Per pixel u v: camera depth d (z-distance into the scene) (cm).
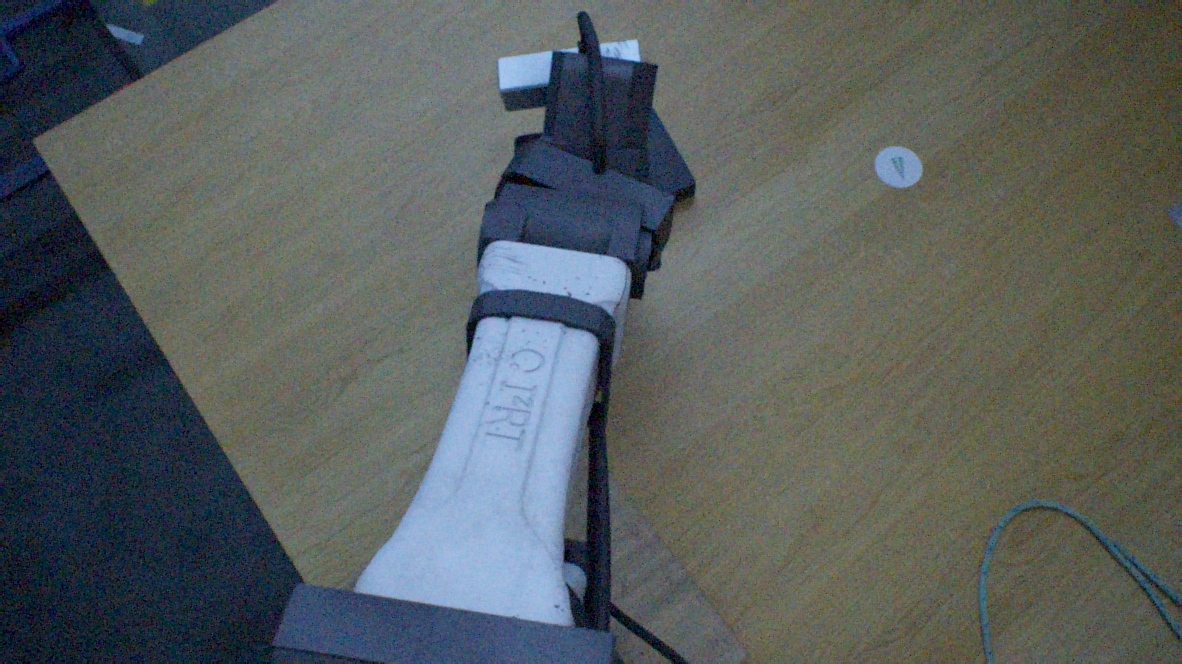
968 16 84.4
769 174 78.7
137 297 75.2
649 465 70.0
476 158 79.6
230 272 76.0
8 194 158.1
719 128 80.4
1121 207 77.3
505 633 24.2
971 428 70.7
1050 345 73.1
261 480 69.8
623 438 70.7
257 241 76.9
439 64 83.0
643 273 40.7
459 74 82.6
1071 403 71.4
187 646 147.3
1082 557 67.3
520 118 80.9
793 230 76.8
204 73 82.9
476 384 32.1
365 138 80.4
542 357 33.1
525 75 54.6
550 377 32.4
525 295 35.1
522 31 84.2
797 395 71.8
